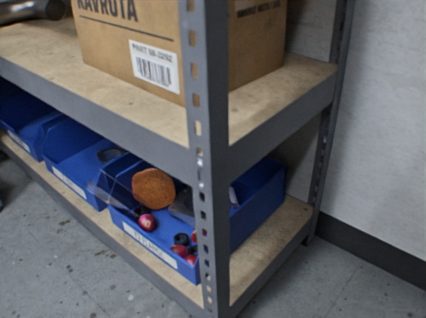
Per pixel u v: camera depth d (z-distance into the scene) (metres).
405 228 0.819
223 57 0.407
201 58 0.389
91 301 0.865
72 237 1.042
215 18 0.372
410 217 0.797
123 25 0.596
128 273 0.938
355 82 0.740
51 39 0.942
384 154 0.772
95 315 0.833
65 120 1.173
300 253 0.984
